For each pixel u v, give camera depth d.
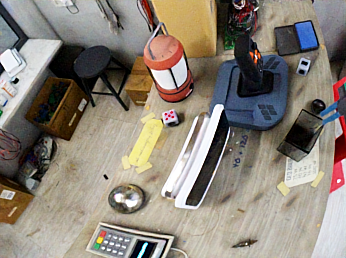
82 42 1.936
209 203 0.267
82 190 1.134
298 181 0.178
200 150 0.278
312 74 0.351
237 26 0.602
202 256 0.152
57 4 1.660
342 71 0.712
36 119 1.600
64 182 1.231
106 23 1.635
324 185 0.118
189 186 0.232
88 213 0.953
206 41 0.571
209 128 0.304
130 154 0.466
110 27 1.567
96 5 1.556
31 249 0.707
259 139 0.330
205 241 0.185
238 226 0.179
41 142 1.591
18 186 1.197
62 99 1.589
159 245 0.202
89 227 0.311
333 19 0.757
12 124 1.506
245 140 0.350
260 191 0.223
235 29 0.591
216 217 0.228
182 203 0.216
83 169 1.291
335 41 0.806
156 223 0.275
